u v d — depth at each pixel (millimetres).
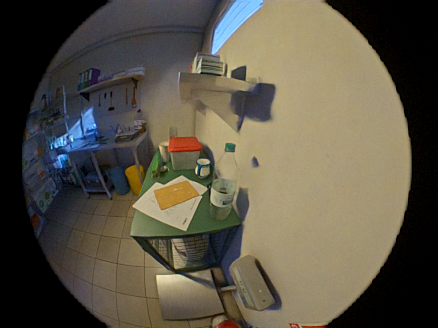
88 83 650
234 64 408
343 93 84
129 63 946
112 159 1553
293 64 158
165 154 814
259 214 343
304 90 159
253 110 343
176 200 516
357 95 61
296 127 201
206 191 610
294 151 215
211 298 500
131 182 1387
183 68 1276
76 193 1069
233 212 497
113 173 1398
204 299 487
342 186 111
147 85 1241
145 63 1048
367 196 63
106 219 979
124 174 1405
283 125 236
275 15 110
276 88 231
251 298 177
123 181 1390
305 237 169
